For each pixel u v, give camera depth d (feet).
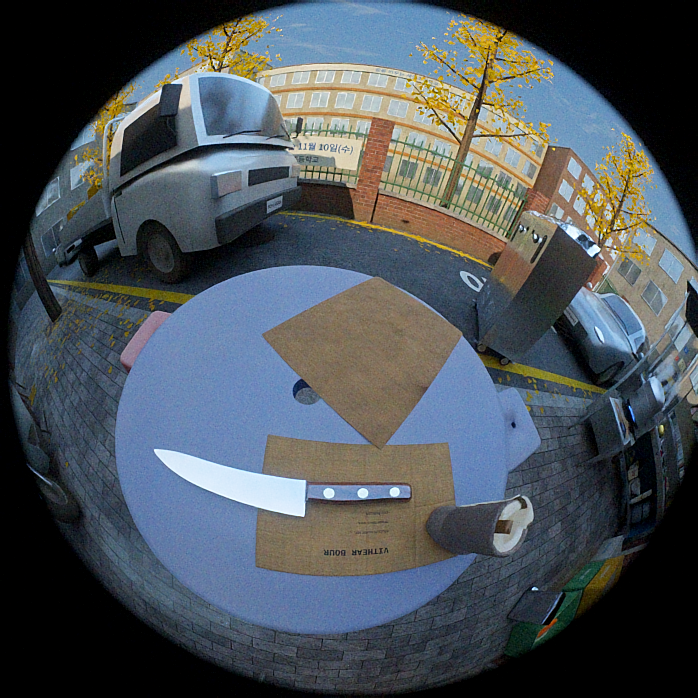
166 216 2.598
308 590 0.332
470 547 0.323
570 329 6.176
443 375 1.074
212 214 3.034
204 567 0.270
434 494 0.647
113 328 2.793
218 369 0.834
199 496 0.467
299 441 0.713
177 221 2.776
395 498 0.584
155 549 0.208
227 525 0.434
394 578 0.403
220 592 0.212
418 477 0.692
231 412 0.727
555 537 1.518
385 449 0.754
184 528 0.351
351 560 0.442
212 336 0.942
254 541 0.426
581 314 5.423
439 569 0.424
